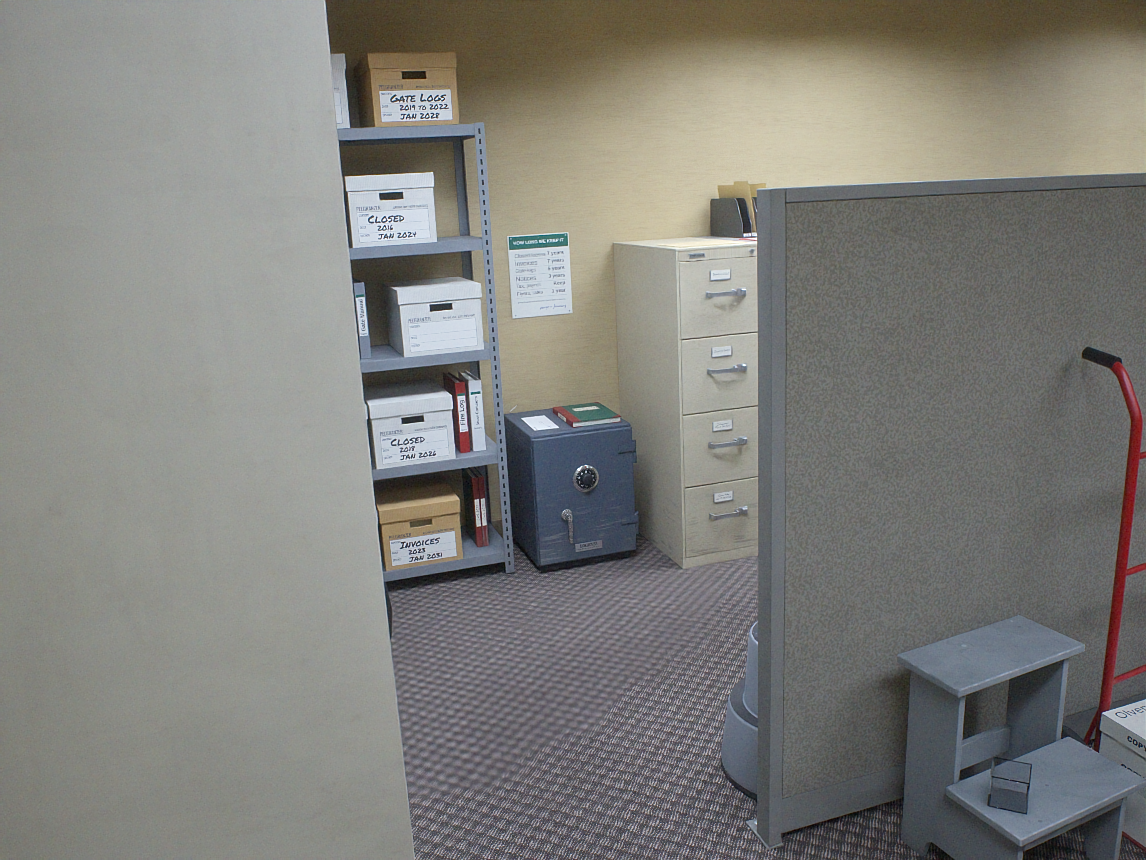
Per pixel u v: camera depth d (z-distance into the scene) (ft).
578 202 13.855
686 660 10.624
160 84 2.190
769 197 6.311
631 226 14.191
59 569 2.349
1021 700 7.576
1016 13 15.526
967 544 7.497
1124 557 7.165
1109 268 7.368
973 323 7.053
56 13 2.090
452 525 12.885
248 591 2.514
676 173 14.236
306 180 2.340
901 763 7.784
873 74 14.924
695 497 12.973
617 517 13.350
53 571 2.345
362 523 2.573
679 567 13.214
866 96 14.968
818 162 14.947
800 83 14.561
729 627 11.356
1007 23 15.511
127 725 2.486
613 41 13.506
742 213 13.800
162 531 2.410
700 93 14.085
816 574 7.083
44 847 2.482
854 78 14.834
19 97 2.103
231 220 2.305
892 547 7.259
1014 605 7.808
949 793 6.815
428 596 12.679
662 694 9.939
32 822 2.458
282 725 2.623
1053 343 7.343
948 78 15.373
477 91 13.060
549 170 13.618
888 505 7.160
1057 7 15.759
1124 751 7.295
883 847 7.448
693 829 7.806
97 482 2.334
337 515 2.547
